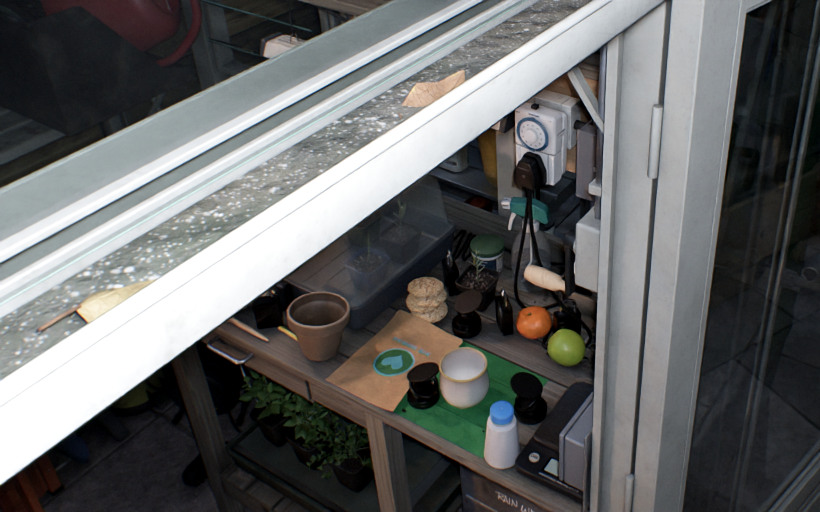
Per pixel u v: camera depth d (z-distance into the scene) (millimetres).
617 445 1119
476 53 518
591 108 912
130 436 2508
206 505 2310
